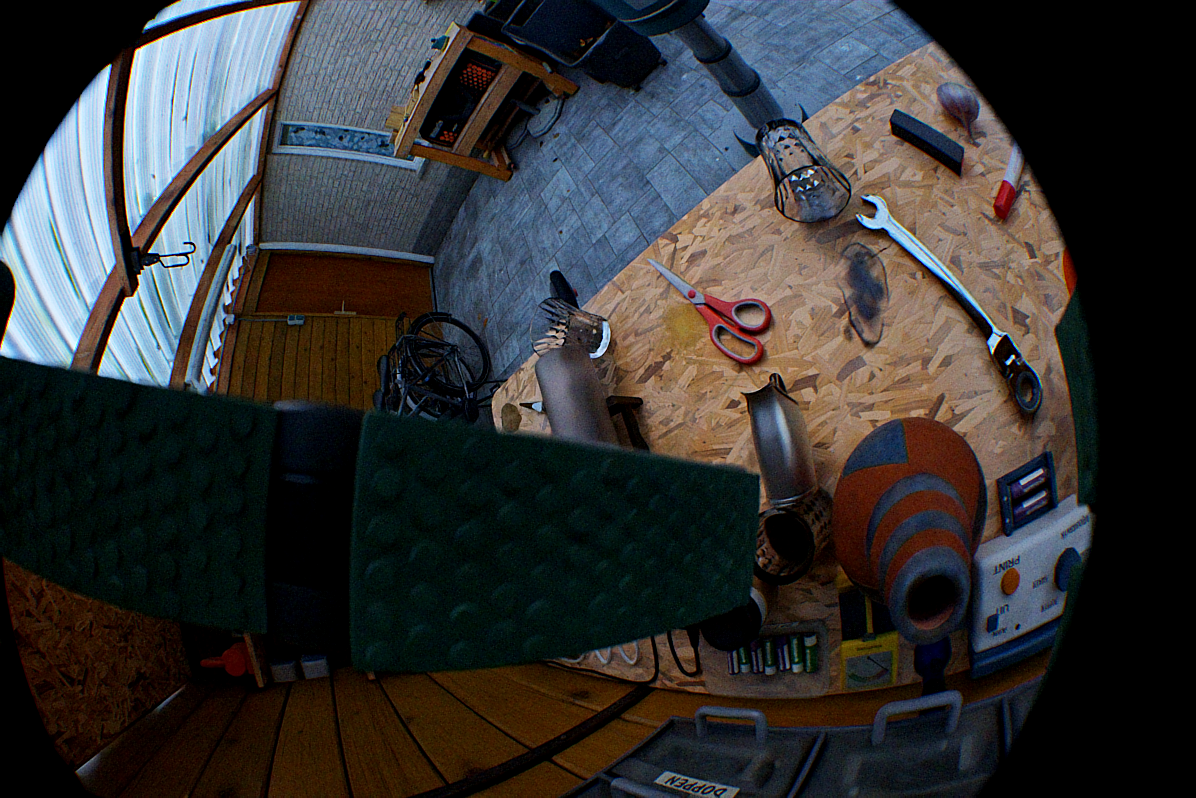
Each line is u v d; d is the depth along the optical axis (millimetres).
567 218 1949
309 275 3035
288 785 232
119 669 230
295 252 2959
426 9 1077
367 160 2432
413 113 1623
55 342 268
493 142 2263
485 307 2853
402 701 584
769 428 246
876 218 177
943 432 107
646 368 462
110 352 616
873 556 106
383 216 3118
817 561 274
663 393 442
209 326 1468
